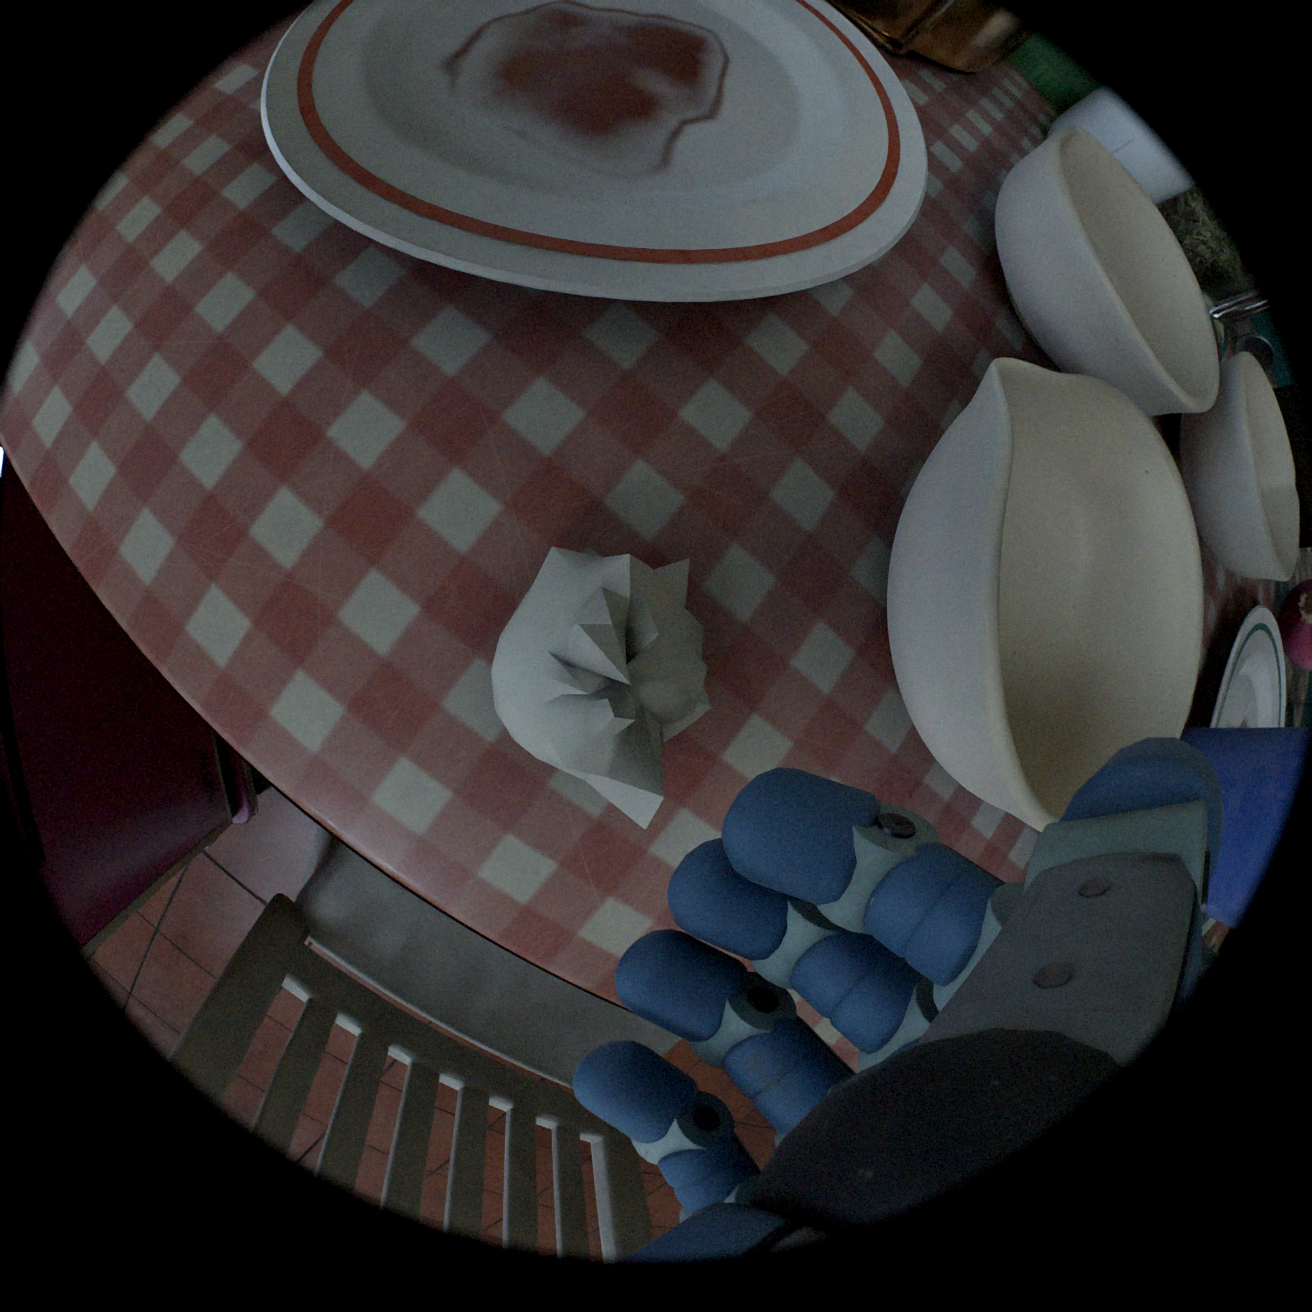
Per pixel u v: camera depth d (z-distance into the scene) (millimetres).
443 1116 778
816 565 157
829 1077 55
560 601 112
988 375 108
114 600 109
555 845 137
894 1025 52
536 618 112
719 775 149
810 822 61
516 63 135
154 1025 625
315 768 123
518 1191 270
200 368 117
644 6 148
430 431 133
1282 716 250
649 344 148
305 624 124
